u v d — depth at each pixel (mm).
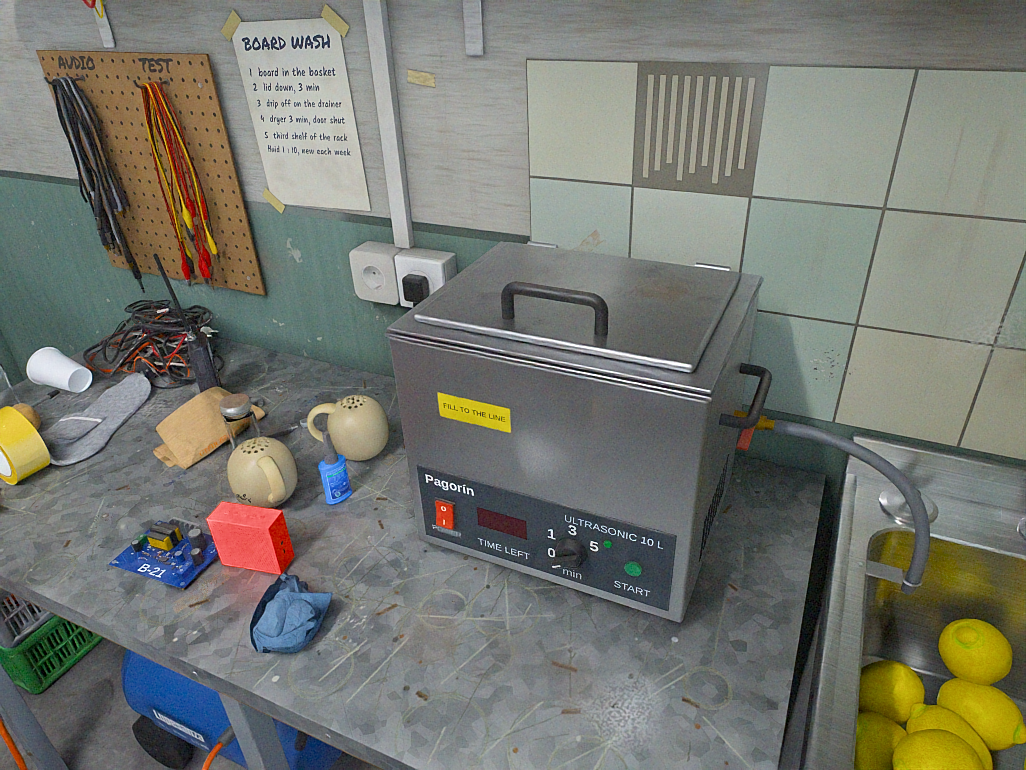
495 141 977
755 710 706
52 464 1096
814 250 866
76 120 1212
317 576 879
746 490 986
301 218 1194
